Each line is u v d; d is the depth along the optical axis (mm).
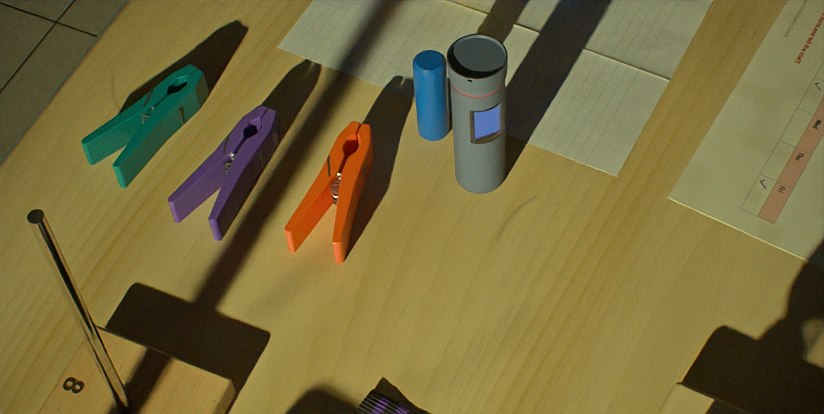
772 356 782
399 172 870
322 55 927
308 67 923
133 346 787
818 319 793
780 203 840
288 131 893
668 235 832
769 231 829
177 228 854
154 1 965
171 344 808
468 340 799
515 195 855
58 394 771
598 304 808
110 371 725
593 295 812
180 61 932
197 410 762
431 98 847
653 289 812
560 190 855
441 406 776
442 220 847
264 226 852
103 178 879
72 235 855
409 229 845
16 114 1883
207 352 803
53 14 1987
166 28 950
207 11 957
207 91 909
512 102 896
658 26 927
